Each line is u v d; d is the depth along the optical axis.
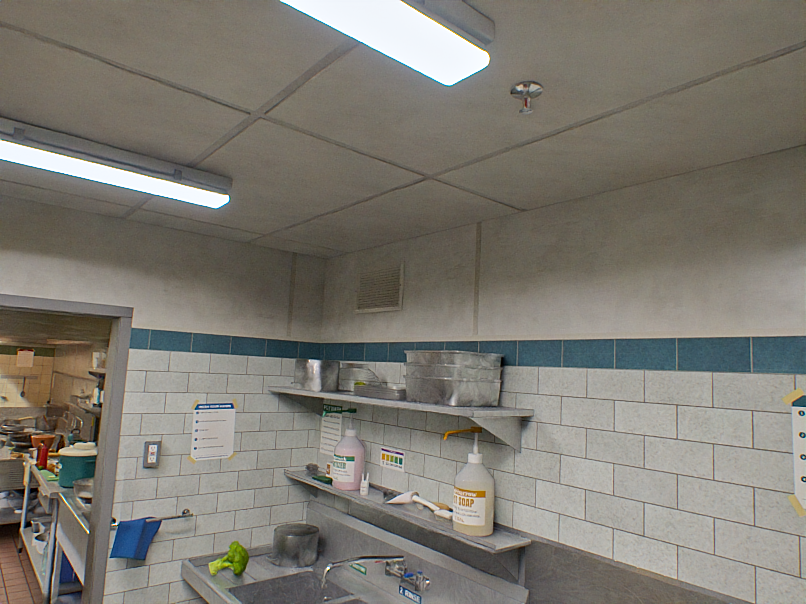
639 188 1.775
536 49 1.068
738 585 1.430
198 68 1.199
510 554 1.940
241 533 2.823
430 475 2.367
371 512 2.651
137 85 1.285
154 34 1.079
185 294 2.713
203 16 1.016
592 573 1.747
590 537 1.767
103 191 2.128
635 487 1.673
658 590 1.585
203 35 1.076
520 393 2.048
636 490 1.669
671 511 1.583
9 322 5.270
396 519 2.505
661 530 1.598
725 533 1.469
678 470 1.582
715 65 1.089
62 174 1.949
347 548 2.717
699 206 1.621
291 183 1.933
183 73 1.223
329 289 3.186
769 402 1.425
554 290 1.984
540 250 2.053
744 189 1.531
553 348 1.959
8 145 1.493
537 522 1.927
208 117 1.438
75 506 3.440
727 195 1.564
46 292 2.334
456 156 1.619
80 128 1.544
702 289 1.588
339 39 1.068
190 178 1.811
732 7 0.918
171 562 2.595
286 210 2.274
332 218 2.359
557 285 1.977
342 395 2.371
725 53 1.047
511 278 2.145
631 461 1.692
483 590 2.038
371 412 2.742
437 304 2.458
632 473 1.685
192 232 2.753
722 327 1.535
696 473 1.543
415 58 0.963
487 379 1.991
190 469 2.678
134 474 2.515
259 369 2.941
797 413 1.374
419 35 0.896
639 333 1.718
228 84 1.262
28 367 8.788
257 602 2.486
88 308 2.423
